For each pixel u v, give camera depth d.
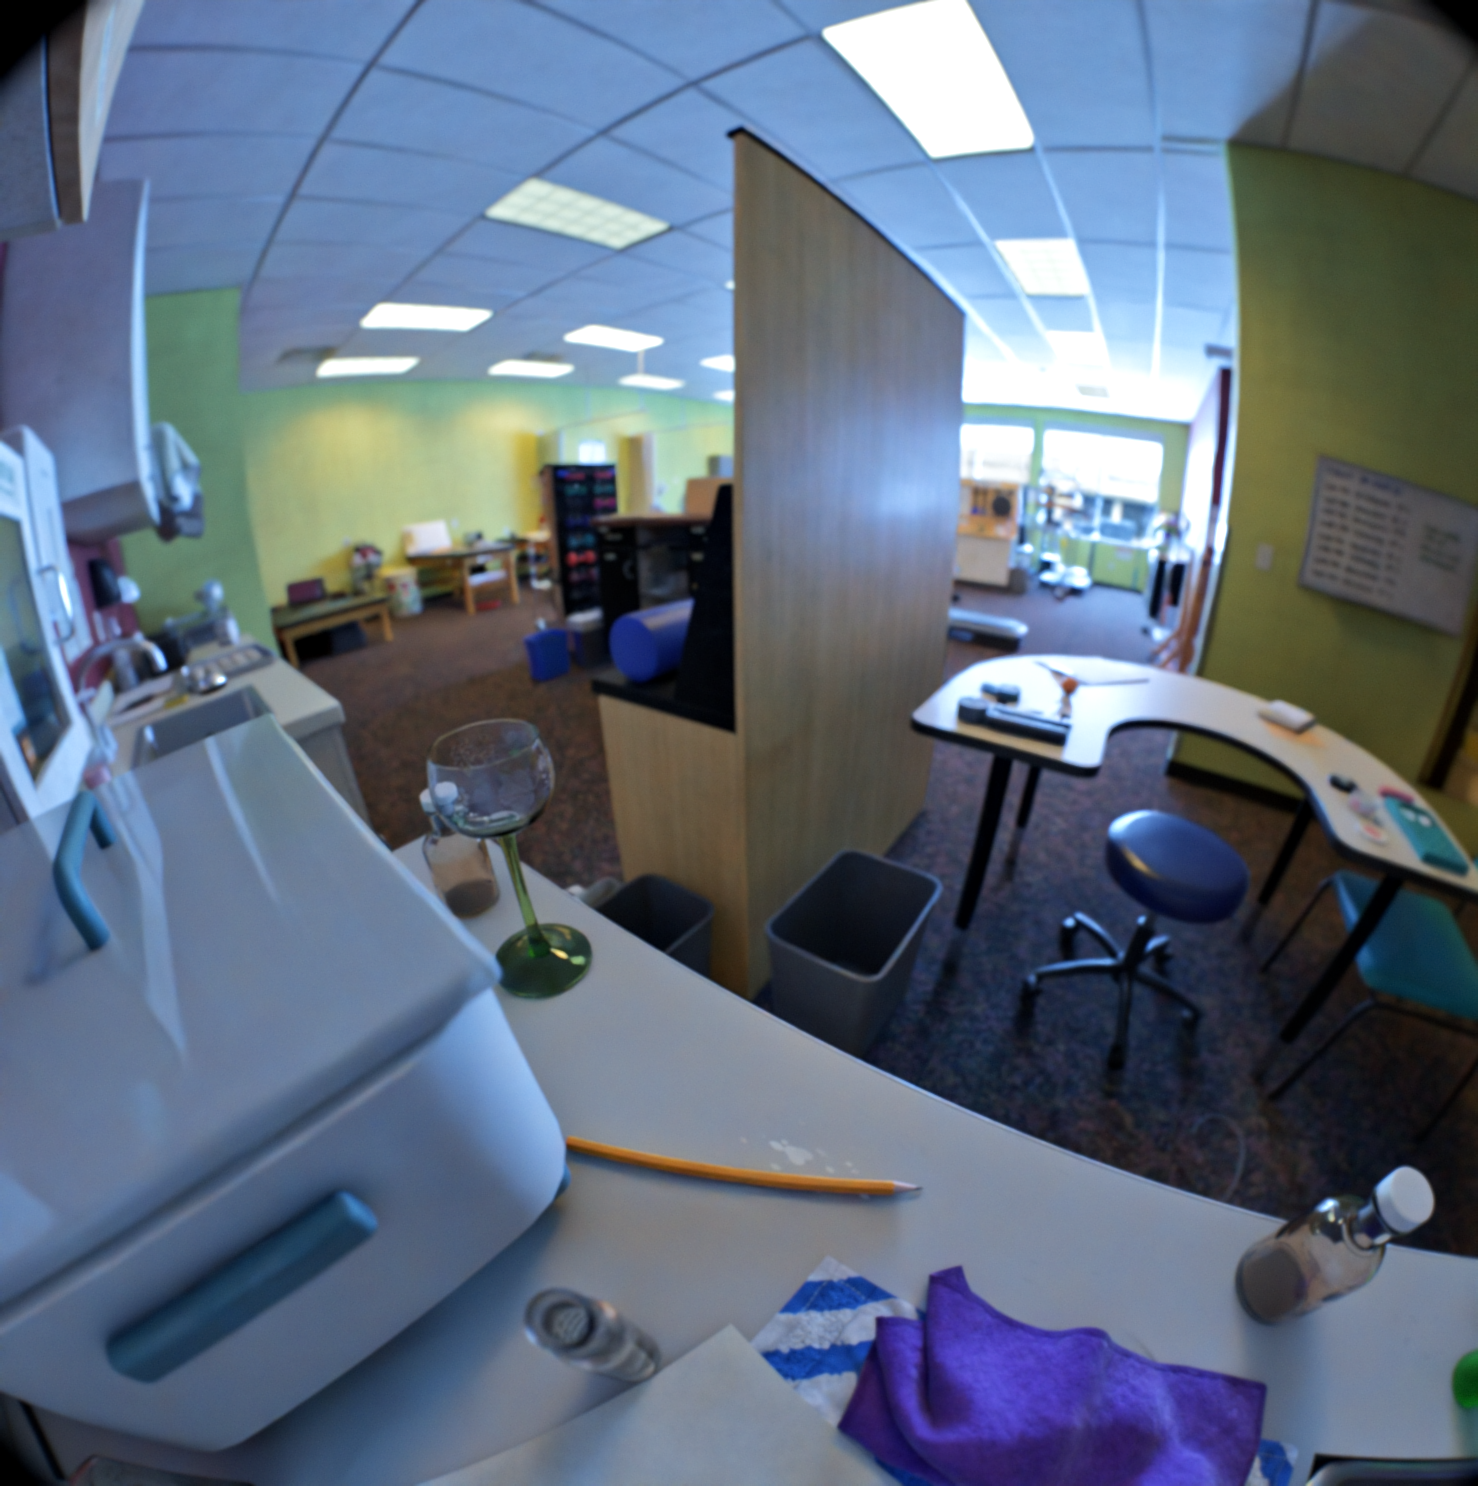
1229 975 1.325
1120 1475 0.074
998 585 7.512
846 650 1.304
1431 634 1.410
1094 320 3.846
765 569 0.963
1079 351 4.947
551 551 3.799
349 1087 0.110
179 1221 0.062
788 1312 0.170
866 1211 0.216
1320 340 1.267
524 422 7.477
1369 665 1.667
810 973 1.086
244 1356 0.067
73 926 0.120
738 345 0.744
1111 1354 0.122
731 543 0.905
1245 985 1.277
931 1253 0.193
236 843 0.182
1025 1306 0.162
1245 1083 0.993
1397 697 1.608
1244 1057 1.062
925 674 1.836
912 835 2.091
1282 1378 0.087
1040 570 7.417
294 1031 0.110
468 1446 0.101
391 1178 0.117
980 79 1.183
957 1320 0.151
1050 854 1.953
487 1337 0.148
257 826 0.194
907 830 2.122
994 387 7.540
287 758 0.255
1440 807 1.554
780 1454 0.112
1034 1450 0.087
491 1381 0.130
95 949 0.114
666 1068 0.294
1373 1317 0.087
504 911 0.409
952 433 1.532
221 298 1.985
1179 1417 0.090
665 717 1.164
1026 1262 0.181
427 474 6.570
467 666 4.150
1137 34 0.631
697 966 1.224
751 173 0.607
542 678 3.751
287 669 1.273
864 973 1.479
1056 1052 1.196
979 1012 1.338
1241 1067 1.038
